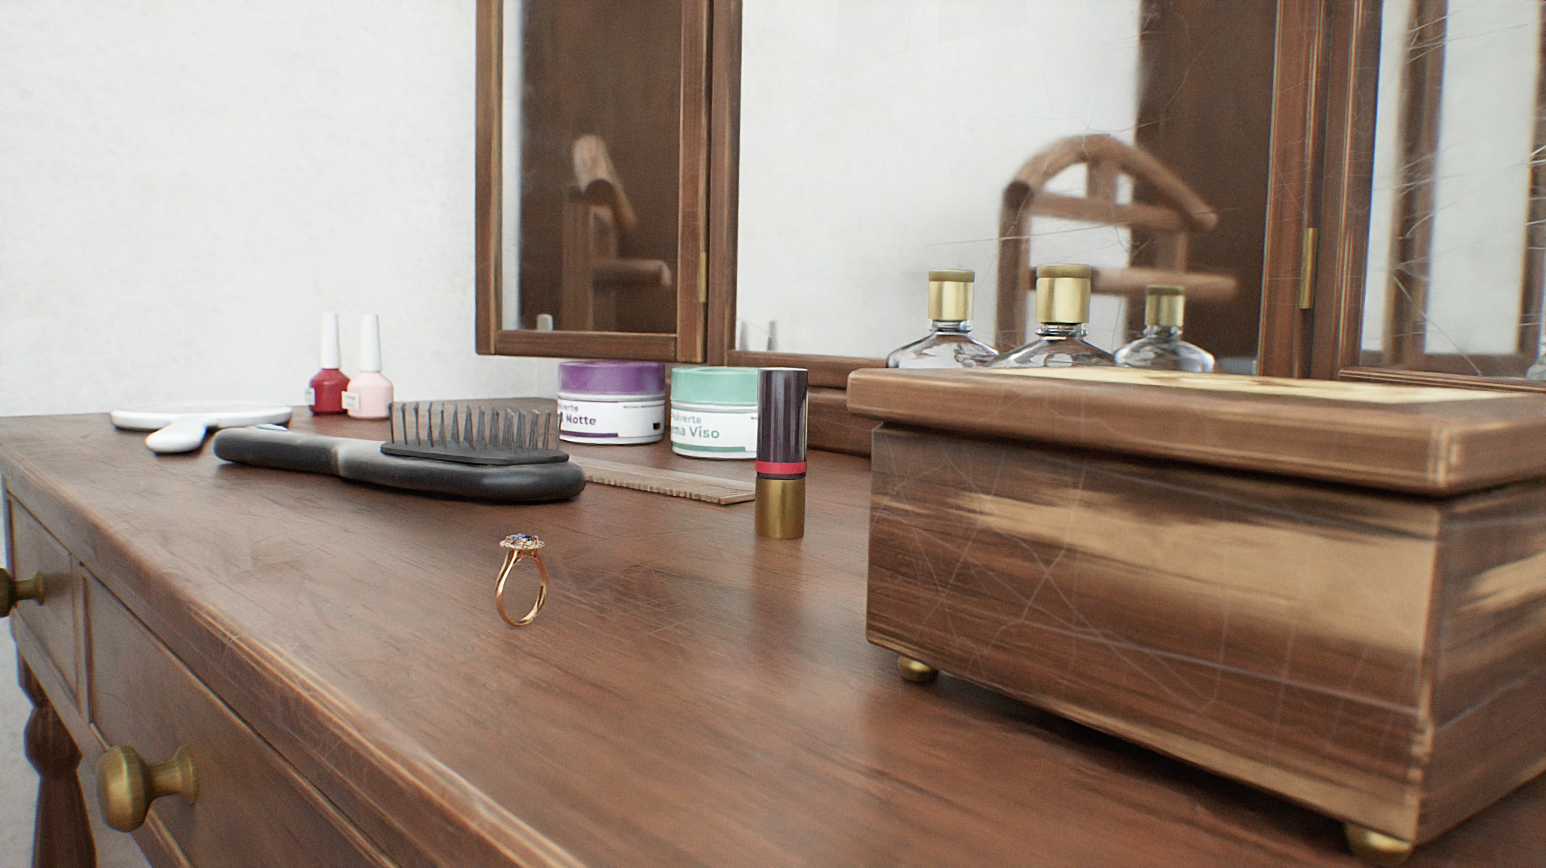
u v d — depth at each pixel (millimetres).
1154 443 184
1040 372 244
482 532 411
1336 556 165
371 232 988
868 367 710
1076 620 206
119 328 861
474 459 466
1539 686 179
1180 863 168
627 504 478
